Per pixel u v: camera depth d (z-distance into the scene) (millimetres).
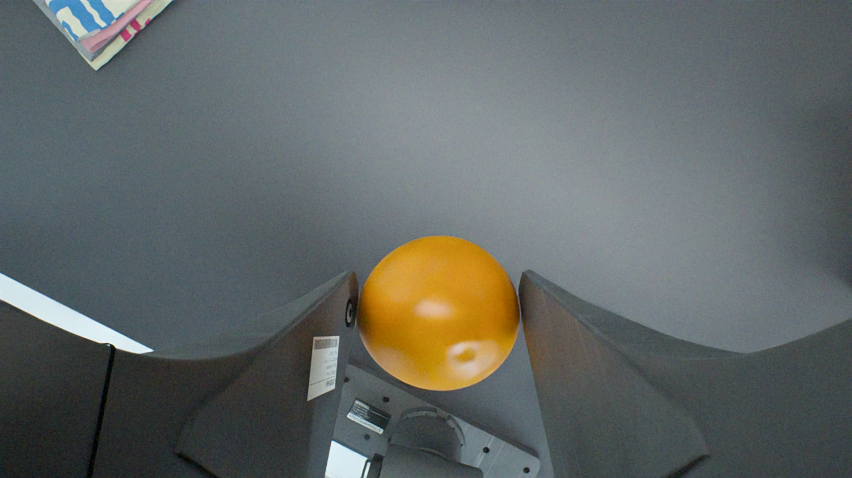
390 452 295
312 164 394
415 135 385
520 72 374
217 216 405
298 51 384
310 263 405
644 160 375
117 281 419
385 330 127
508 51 372
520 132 379
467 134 382
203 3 384
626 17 363
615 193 380
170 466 52
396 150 388
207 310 416
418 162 388
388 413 405
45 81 402
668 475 58
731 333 387
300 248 404
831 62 357
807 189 369
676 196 377
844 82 358
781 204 372
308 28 381
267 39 384
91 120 403
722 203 375
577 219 384
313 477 104
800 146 366
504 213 388
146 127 400
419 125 384
